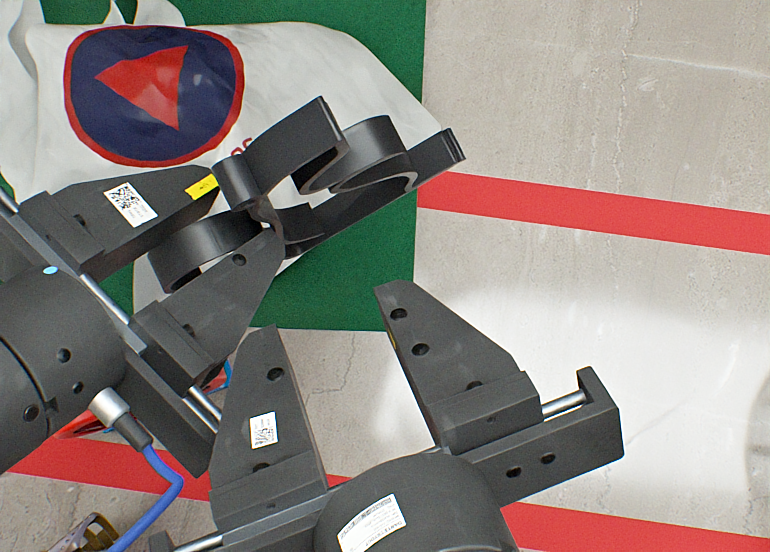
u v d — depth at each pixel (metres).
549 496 0.711
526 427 0.339
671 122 0.764
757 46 0.774
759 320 0.733
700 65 0.772
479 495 0.309
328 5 0.784
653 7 0.782
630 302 0.737
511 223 0.751
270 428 0.349
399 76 0.771
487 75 0.774
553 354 0.731
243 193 0.392
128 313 0.739
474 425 0.331
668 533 0.704
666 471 0.713
